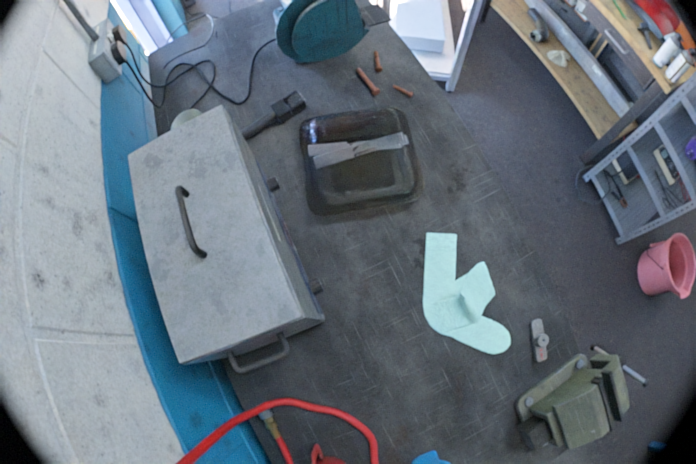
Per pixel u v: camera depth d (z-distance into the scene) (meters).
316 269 0.690
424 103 0.794
